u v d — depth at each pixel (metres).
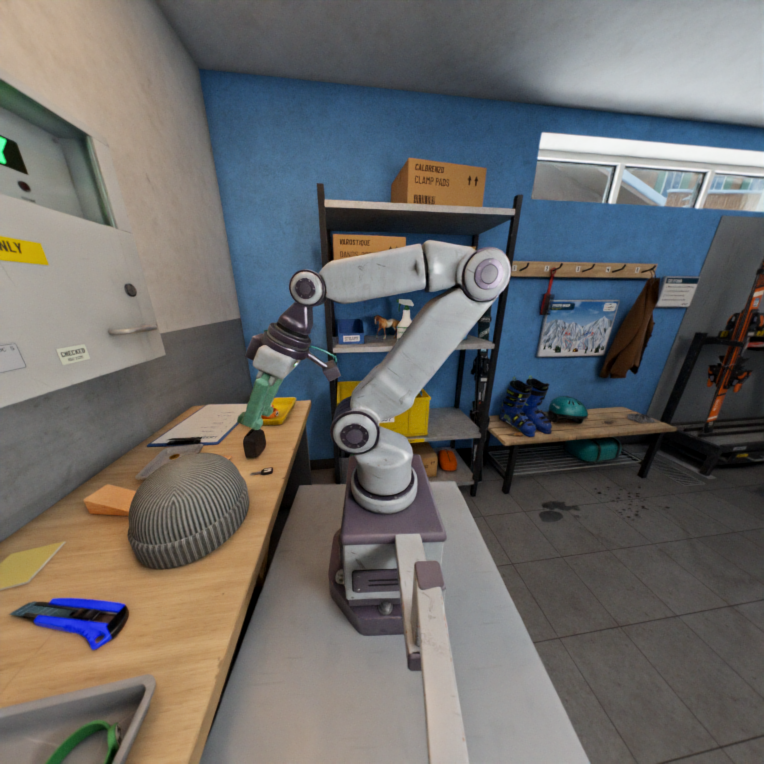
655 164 1.773
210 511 0.442
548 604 1.132
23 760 0.247
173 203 0.996
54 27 0.598
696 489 1.811
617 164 1.753
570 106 1.453
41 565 0.428
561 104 1.438
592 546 1.396
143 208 0.845
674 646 0.996
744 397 2.377
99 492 0.542
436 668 0.173
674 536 1.455
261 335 0.364
